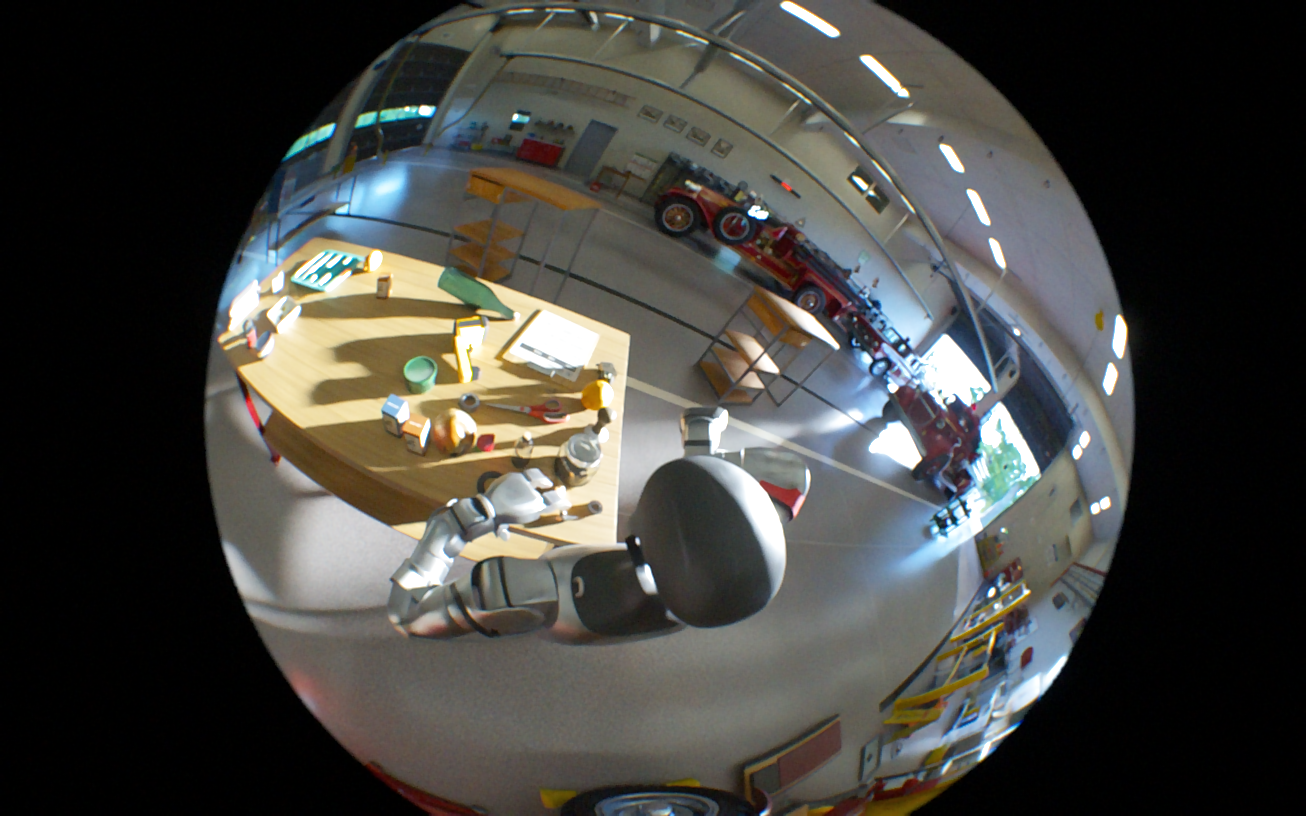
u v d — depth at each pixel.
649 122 6.573
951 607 3.072
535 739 0.641
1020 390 6.898
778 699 1.225
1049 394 4.424
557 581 0.286
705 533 0.194
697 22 2.389
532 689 0.826
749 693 1.209
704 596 0.179
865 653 1.721
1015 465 14.390
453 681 0.658
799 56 2.606
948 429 4.930
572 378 0.863
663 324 3.305
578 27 2.861
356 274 0.588
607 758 0.694
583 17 2.079
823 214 8.866
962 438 4.990
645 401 2.354
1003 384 7.945
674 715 0.989
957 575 4.052
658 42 3.924
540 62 3.951
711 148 7.339
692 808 0.395
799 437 3.305
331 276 0.492
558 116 5.981
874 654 1.746
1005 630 3.049
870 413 6.014
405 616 0.221
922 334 12.546
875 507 3.361
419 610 0.228
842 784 0.625
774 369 2.820
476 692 0.682
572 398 0.823
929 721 0.795
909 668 1.760
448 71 2.347
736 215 6.456
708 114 6.352
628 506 1.711
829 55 1.965
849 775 0.703
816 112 5.351
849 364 8.032
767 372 2.726
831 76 2.829
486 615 0.229
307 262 0.398
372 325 0.561
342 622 0.461
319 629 0.320
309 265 0.412
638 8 1.613
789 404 3.706
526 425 0.694
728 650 1.372
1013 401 7.273
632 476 1.860
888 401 6.175
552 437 0.714
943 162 2.955
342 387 0.429
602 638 0.273
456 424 0.529
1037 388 5.473
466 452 0.567
